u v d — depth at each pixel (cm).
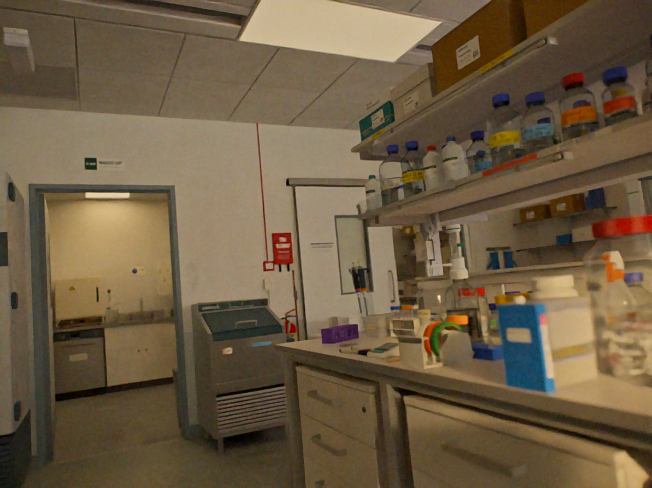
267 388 373.8
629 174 147.0
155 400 570.5
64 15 268.6
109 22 278.8
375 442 139.6
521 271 180.2
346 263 482.0
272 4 273.6
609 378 90.0
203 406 380.6
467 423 104.5
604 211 487.7
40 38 287.0
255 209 449.4
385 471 139.6
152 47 307.9
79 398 626.8
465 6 292.4
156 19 278.0
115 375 646.3
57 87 372.0
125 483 311.0
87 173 393.6
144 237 741.7
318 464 175.1
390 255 497.0
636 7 120.8
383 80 388.5
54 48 299.1
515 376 88.7
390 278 493.6
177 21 281.8
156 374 667.5
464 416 104.6
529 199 180.6
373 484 140.7
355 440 149.5
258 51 324.6
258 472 309.9
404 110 194.4
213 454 353.6
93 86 354.7
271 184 459.1
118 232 727.1
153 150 417.6
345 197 483.4
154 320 671.5
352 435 151.1
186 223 421.6
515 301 88.4
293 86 384.9
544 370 83.4
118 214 730.2
